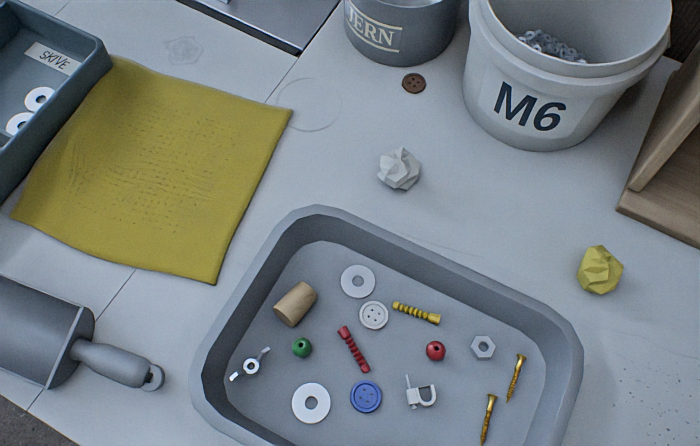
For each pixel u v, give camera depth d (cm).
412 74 65.2
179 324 53.0
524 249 56.9
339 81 65.1
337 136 62.0
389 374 51.1
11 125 60.7
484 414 49.9
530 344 52.3
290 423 49.2
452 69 66.1
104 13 68.4
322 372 51.1
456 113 63.6
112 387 50.6
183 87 63.6
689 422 50.4
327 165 60.4
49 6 68.6
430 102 64.1
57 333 52.2
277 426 49.0
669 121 53.9
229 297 50.5
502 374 51.4
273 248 52.6
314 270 55.0
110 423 49.4
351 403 49.9
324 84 64.9
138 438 48.9
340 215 54.1
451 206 58.7
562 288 55.3
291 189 59.1
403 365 51.5
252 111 62.5
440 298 54.0
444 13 61.1
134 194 58.1
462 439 49.0
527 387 50.9
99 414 49.6
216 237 56.1
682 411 50.8
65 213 56.9
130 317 53.2
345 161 60.7
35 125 56.9
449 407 50.1
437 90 64.8
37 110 57.1
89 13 68.3
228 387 50.1
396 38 62.4
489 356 51.2
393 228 57.5
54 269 55.0
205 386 47.7
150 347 52.1
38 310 52.3
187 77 64.8
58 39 64.4
